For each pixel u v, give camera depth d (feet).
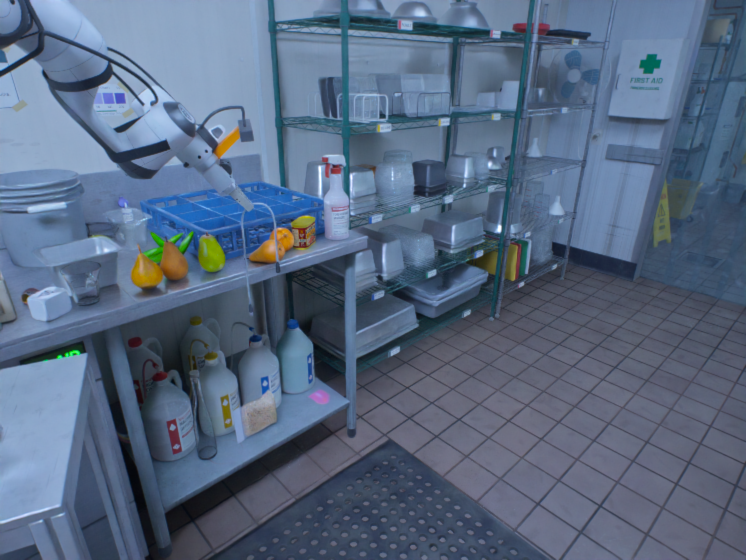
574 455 6.309
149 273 3.915
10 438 2.329
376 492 5.684
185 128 3.203
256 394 5.893
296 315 8.091
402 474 5.987
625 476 5.988
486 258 10.436
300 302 8.064
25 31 2.184
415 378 7.864
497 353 8.584
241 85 6.205
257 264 4.579
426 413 7.062
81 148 5.182
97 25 4.947
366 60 7.476
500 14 9.398
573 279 11.684
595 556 4.994
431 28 6.587
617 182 11.275
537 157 10.888
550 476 5.995
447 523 5.302
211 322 6.428
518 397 7.426
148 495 4.557
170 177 5.858
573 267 12.407
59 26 2.379
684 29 9.554
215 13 5.713
